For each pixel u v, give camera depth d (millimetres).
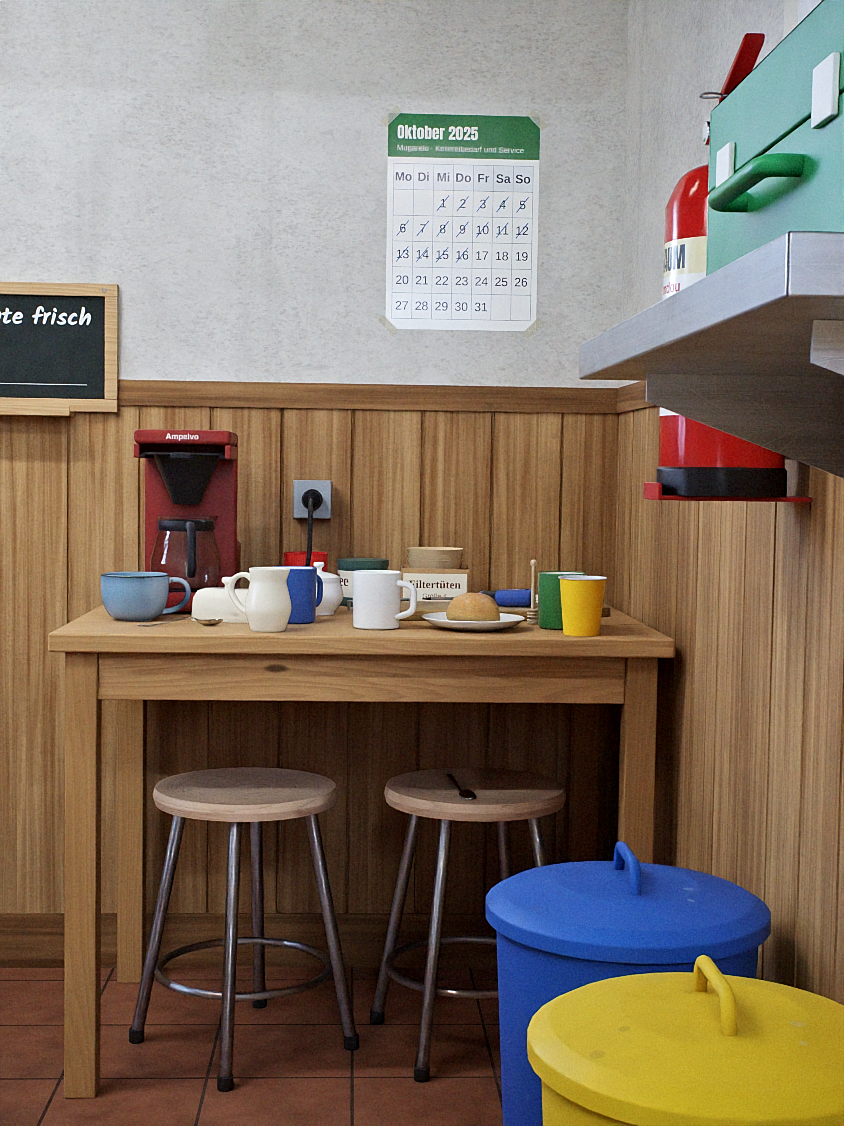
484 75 2969
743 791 2035
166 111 2947
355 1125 2329
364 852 3057
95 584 2999
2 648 2999
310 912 3060
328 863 3055
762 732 1945
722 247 958
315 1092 2450
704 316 833
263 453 2997
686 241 1716
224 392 2980
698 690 2303
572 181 2990
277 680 2399
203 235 2965
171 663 2390
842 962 1623
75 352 2961
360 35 2954
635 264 2863
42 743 3015
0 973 3000
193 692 2394
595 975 1655
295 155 2963
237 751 3033
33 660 3003
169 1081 2486
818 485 1725
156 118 2947
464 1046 2655
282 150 2961
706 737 2248
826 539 1694
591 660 2419
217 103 2950
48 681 3007
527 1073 1724
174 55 2941
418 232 2982
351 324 2989
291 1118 2351
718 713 2177
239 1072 2526
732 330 835
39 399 2956
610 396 3014
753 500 1738
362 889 3062
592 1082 1260
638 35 2864
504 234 2990
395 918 2724
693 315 860
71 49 2932
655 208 2680
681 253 1723
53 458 2980
